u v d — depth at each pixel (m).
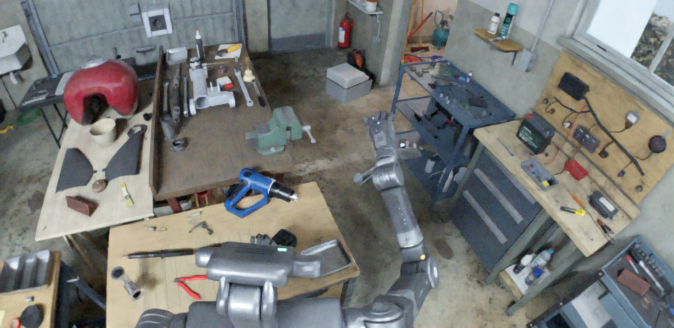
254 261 0.382
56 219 1.276
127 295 0.994
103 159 1.590
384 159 0.902
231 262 0.375
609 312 1.132
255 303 0.359
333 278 1.122
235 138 1.613
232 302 0.357
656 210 1.219
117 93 1.654
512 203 1.670
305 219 1.305
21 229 1.996
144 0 3.091
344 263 1.166
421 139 2.892
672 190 1.129
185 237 1.197
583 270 1.691
